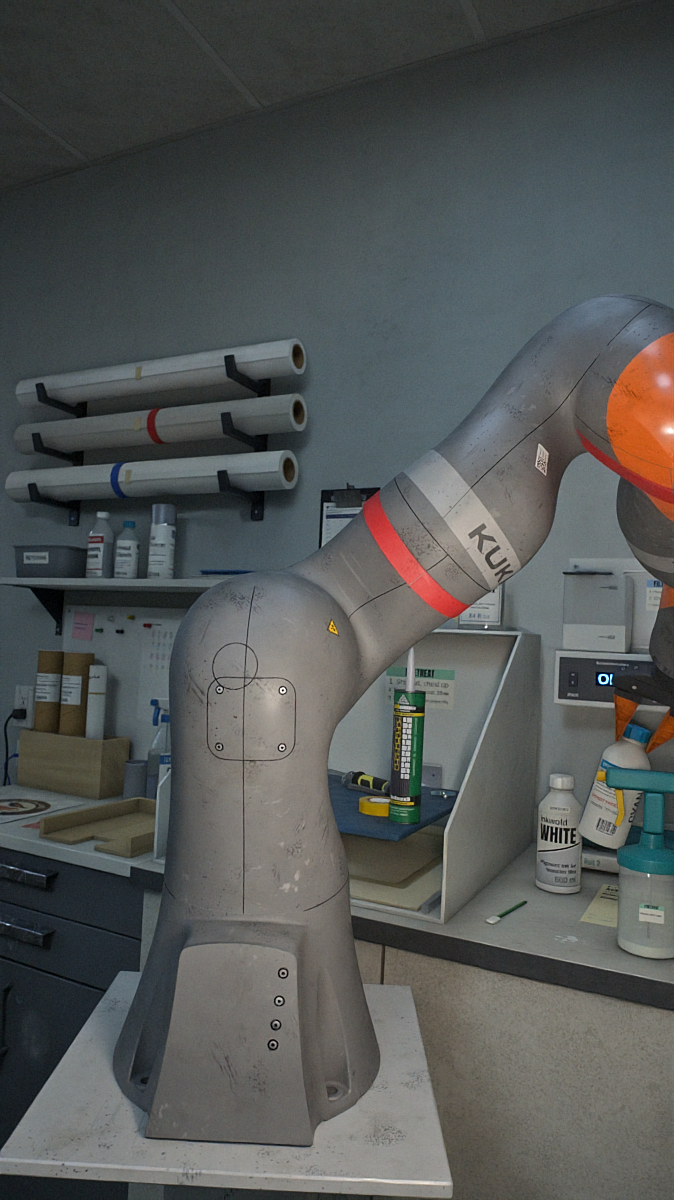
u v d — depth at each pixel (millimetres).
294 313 2002
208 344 2117
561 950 1025
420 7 1709
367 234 1924
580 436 707
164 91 2021
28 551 2114
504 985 1044
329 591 738
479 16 1725
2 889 1622
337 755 1805
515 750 1451
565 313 723
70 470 2144
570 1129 993
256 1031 587
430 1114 636
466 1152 1050
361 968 1136
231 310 2091
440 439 1802
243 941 595
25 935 1539
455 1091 1062
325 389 1946
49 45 1871
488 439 670
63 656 2141
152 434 2027
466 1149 1050
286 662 630
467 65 1837
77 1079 660
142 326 2227
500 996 1045
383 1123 621
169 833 687
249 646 629
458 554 656
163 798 1347
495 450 663
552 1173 999
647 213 1631
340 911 688
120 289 2275
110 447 2140
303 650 640
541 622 1671
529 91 1764
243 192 2102
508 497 652
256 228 2075
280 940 609
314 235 1992
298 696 632
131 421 2050
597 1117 980
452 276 1817
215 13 1753
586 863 1397
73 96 2053
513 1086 1029
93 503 2261
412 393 1841
